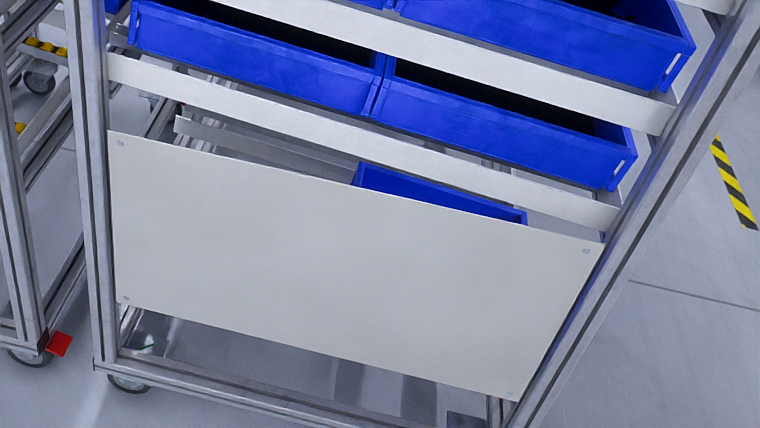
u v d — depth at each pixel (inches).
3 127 41.92
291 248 42.37
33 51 56.21
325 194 39.34
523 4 34.28
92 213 44.90
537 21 35.14
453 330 43.79
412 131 40.44
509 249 39.05
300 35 42.95
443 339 44.46
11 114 42.56
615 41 34.95
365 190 38.61
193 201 41.68
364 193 38.75
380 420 52.92
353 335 45.95
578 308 41.16
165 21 39.38
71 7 35.59
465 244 39.47
